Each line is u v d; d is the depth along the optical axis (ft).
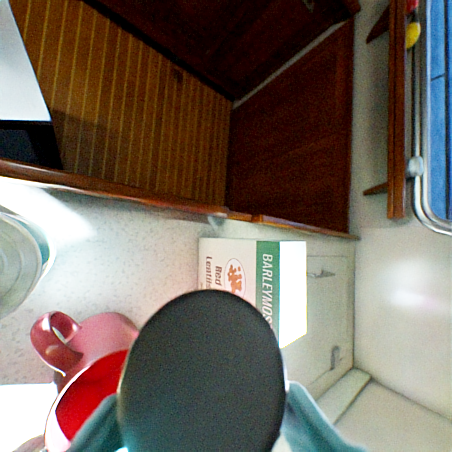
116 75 3.391
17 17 2.642
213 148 4.689
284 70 3.761
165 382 0.212
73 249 0.710
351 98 2.713
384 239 2.311
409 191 2.176
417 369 1.993
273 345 0.243
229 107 5.024
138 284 0.850
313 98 3.221
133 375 0.212
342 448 0.172
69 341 0.629
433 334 1.930
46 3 2.828
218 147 4.785
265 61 3.807
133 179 3.548
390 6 2.202
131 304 0.832
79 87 3.062
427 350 1.951
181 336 0.236
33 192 0.646
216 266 0.892
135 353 0.222
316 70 3.228
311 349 1.790
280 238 1.507
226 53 3.701
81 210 0.726
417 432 1.637
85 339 0.591
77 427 0.540
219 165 4.799
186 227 1.000
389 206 2.034
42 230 0.591
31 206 0.643
